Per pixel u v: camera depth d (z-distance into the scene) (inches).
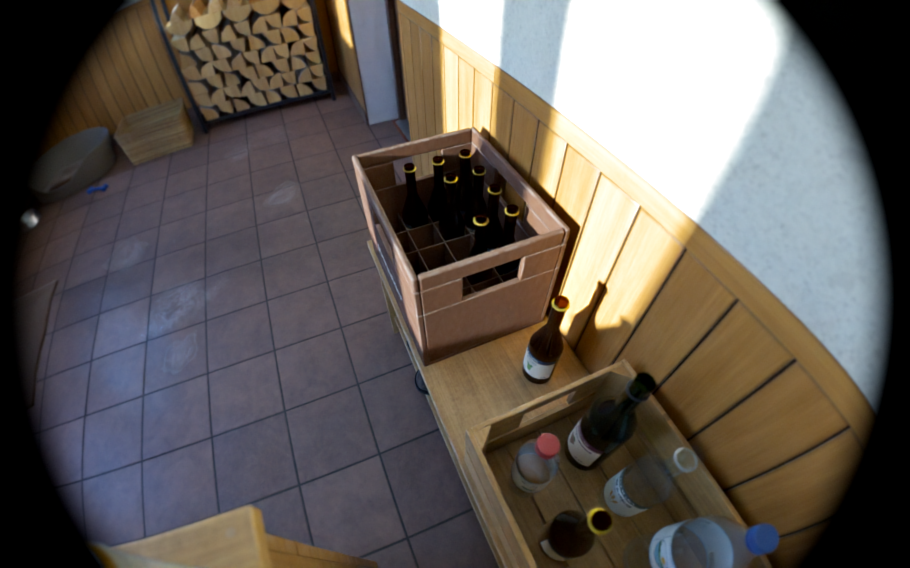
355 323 56.51
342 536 39.27
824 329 13.20
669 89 16.52
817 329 13.50
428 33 40.15
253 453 44.77
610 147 21.52
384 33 78.84
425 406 48.40
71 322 57.20
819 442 14.39
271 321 56.94
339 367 52.02
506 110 30.88
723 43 13.27
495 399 30.69
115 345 54.39
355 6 72.60
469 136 35.38
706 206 16.93
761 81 12.50
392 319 52.56
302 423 47.17
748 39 12.24
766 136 13.17
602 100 20.75
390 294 37.58
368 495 41.94
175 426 46.67
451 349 32.11
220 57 83.49
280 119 97.03
